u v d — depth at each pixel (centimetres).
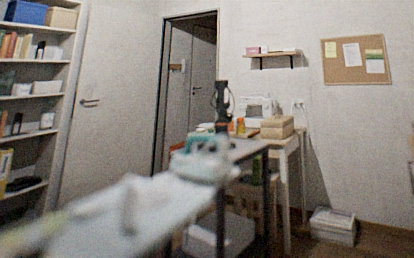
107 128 262.4
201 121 408.3
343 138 223.8
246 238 155.2
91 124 249.3
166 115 349.2
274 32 277.5
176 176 94.7
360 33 239.0
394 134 208.5
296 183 231.3
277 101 257.4
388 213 197.8
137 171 284.9
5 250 55.5
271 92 262.4
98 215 68.3
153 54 328.1
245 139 206.0
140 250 54.7
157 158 314.1
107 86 268.8
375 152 211.2
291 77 257.2
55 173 229.1
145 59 316.1
